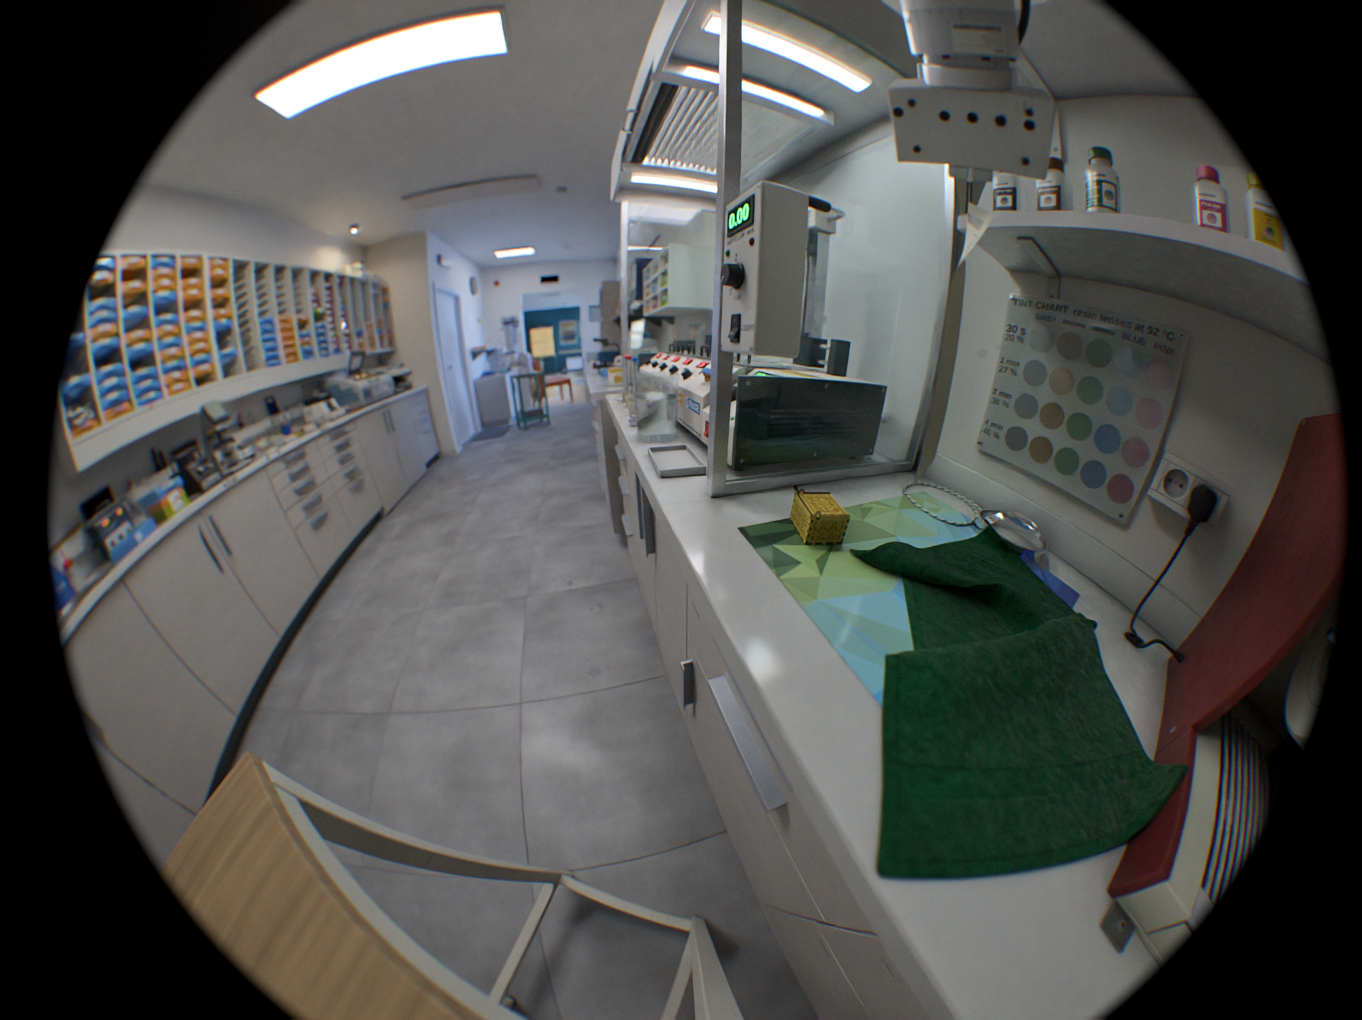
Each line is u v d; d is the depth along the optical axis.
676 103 0.407
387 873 0.337
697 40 0.225
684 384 0.755
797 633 0.269
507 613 1.358
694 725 0.745
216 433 0.536
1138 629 0.190
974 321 0.431
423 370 2.763
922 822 0.118
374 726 0.733
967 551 0.365
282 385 1.164
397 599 1.321
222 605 0.475
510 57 0.468
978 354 0.445
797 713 0.202
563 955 0.312
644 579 1.217
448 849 0.219
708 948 0.218
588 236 3.389
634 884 0.517
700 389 0.669
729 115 0.224
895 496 0.520
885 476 0.600
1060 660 0.179
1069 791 0.093
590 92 0.850
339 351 1.601
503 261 3.843
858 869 0.107
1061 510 0.348
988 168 0.107
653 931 0.406
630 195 0.912
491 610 1.362
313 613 1.083
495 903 0.391
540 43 0.438
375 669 0.941
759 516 0.448
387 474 2.098
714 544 0.387
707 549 0.378
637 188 0.896
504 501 2.327
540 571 1.642
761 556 0.366
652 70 0.306
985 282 0.380
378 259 1.931
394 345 2.468
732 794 0.499
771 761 0.312
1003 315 0.373
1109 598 0.251
